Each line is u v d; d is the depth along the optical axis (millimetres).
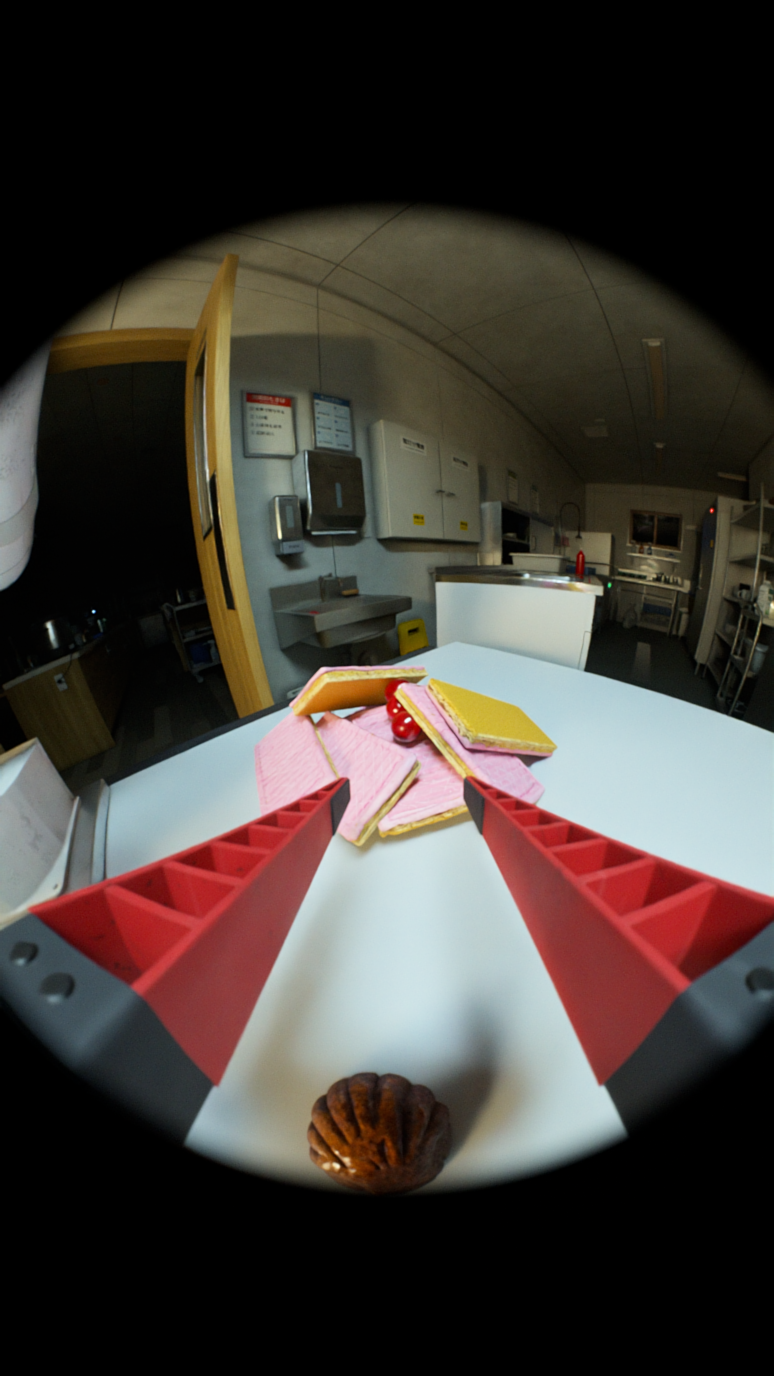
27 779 109
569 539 3372
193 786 233
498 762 194
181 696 2439
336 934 124
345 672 225
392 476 1151
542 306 555
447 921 128
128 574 5967
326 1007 87
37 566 2835
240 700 1004
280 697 1255
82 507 1976
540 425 2068
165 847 167
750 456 957
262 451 823
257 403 713
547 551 2778
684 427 1177
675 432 1324
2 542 60
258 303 442
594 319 522
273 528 950
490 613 798
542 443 2314
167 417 1266
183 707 2195
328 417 923
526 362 1110
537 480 2406
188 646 2646
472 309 689
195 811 204
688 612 3111
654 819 158
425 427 1283
